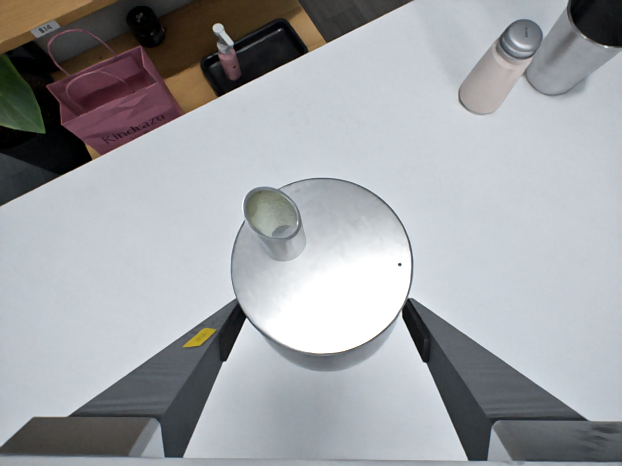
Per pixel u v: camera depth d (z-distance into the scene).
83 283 0.425
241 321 0.136
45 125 1.150
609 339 0.412
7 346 0.410
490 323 0.416
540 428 0.067
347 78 0.483
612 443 0.063
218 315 0.127
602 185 0.451
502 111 0.473
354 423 0.393
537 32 0.370
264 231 0.123
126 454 0.062
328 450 0.388
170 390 0.083
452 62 0.488
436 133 0.466
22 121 0.876
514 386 0.084
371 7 1.564
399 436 0.391
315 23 1.547
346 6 1.565
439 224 0.440
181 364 0.095
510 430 0.067
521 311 0.419
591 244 0.435
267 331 0.117
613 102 0.476
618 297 0.422
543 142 0.464
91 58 0.884
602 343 0.411
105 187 0.450
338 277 0.121
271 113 0.472
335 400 0.398
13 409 0.396
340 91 0.479
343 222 0.127
